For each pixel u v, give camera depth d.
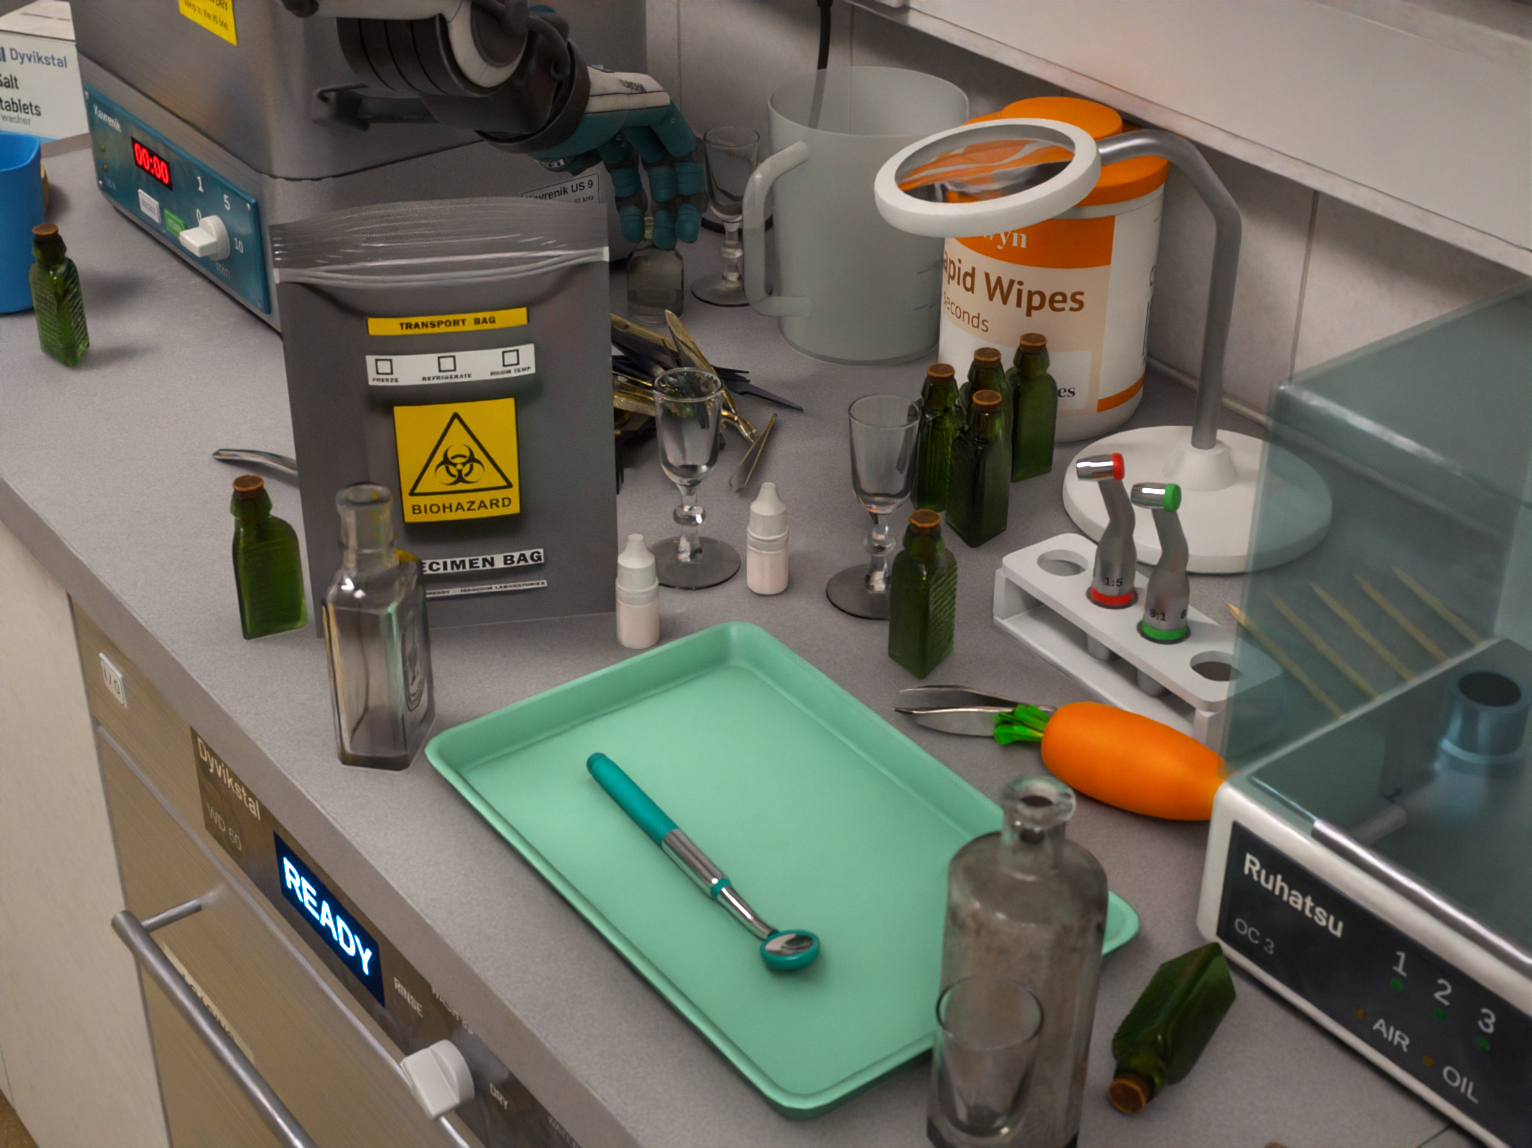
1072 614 1.069
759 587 1.144
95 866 1.437
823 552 1.185
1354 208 1.211
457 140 1.355
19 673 1.437
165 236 1.467
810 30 1.542
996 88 1.409
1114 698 1.063
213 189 1.375
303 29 1.264
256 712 1.058
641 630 1.099
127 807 1.318
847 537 1.198
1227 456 1.204
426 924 0.934
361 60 1.035
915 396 1.337
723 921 0.931
